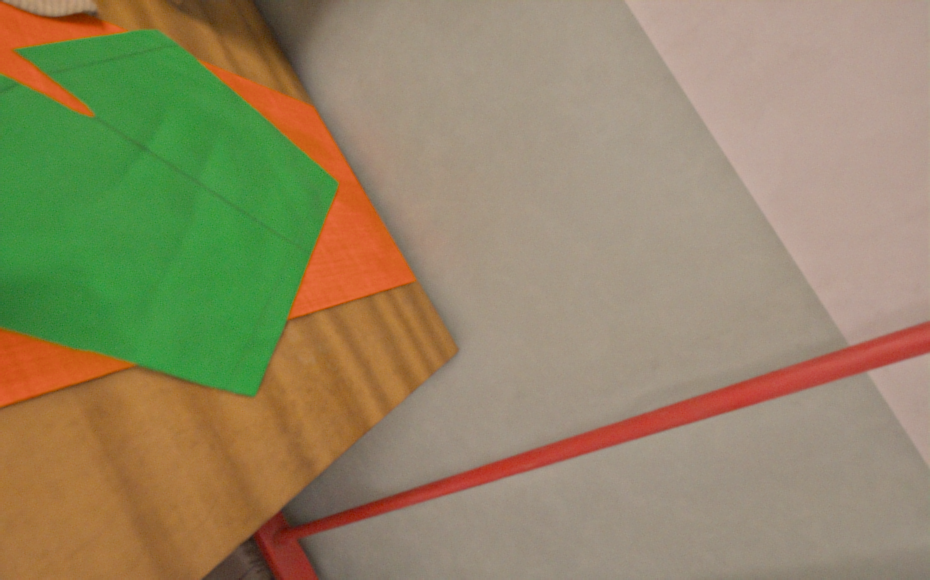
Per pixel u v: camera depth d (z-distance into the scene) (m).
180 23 0.385
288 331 0.299
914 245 0.314
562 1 0.387
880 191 0.316
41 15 0.262
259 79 0.452
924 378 0.328
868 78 0.305
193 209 0.279
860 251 0.329
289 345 0.293
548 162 0.426
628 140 0.387
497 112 0.439
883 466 0.353
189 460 0.203
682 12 0.347
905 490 0.350
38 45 0.246
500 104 0.435
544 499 0.522
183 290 0.242
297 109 0.483
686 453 0.427
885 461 0.352
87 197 0.224
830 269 0.340
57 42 0.259
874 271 0.328
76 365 0.183
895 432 0.344
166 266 0.241
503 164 0.449
